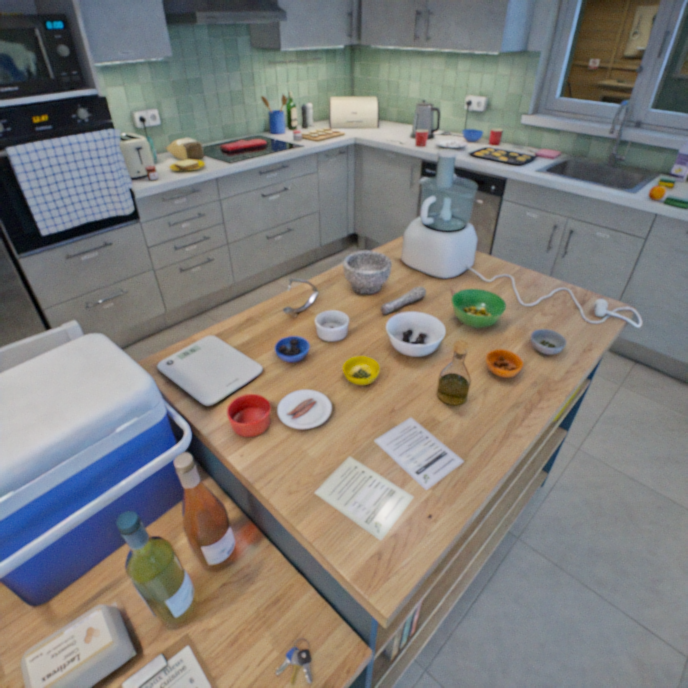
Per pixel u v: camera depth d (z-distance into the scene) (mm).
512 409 961
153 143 2559
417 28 2733
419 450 872
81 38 1819
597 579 1530
